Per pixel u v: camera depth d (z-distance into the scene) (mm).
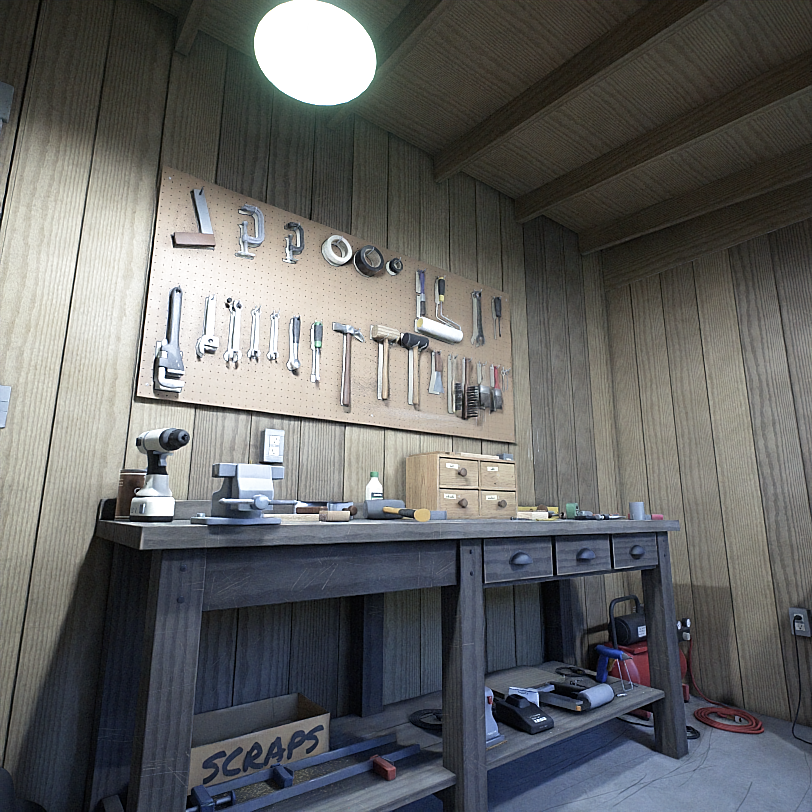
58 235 1526
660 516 2198
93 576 1444
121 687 1352
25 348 1433
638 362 3135
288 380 1875
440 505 1950
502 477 2180
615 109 2188
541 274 2979
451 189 2623
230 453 1731
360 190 2257
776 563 2446
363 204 2255
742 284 2720
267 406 1811
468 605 1455
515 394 2669
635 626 2488
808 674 2298
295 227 1997
